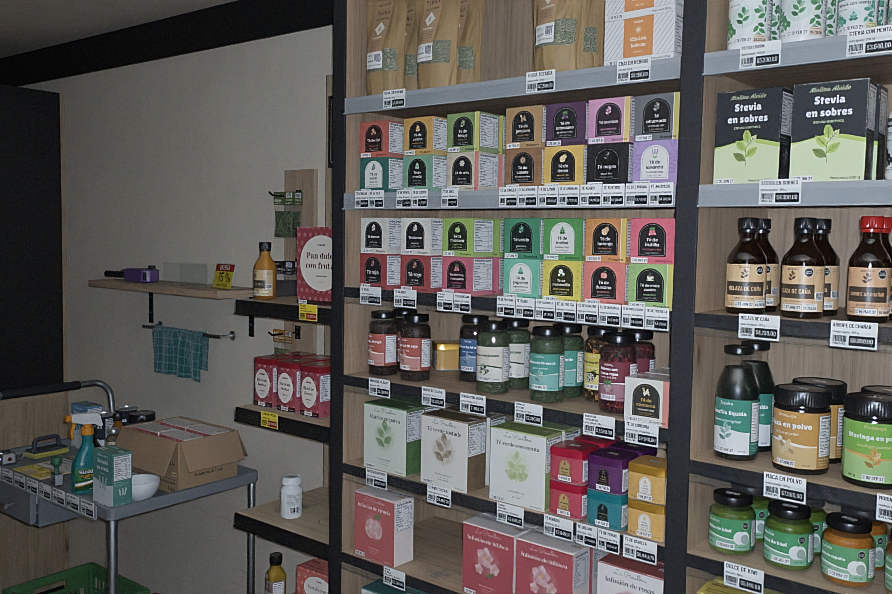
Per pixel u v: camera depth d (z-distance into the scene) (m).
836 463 1.416
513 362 1.776
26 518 2.485
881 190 1.225
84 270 3.327
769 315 1.387
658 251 1.458
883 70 1.394
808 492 1.307
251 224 2.675
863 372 1.565
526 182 1.616
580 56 1.576
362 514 1.938
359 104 1.869
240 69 2.678
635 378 1.491
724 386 1.414
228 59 2.714
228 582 2.821
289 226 2.447
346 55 1.896
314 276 2.078
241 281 2.718
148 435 2.454
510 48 2.022
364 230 1.894
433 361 2.057
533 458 1.638
